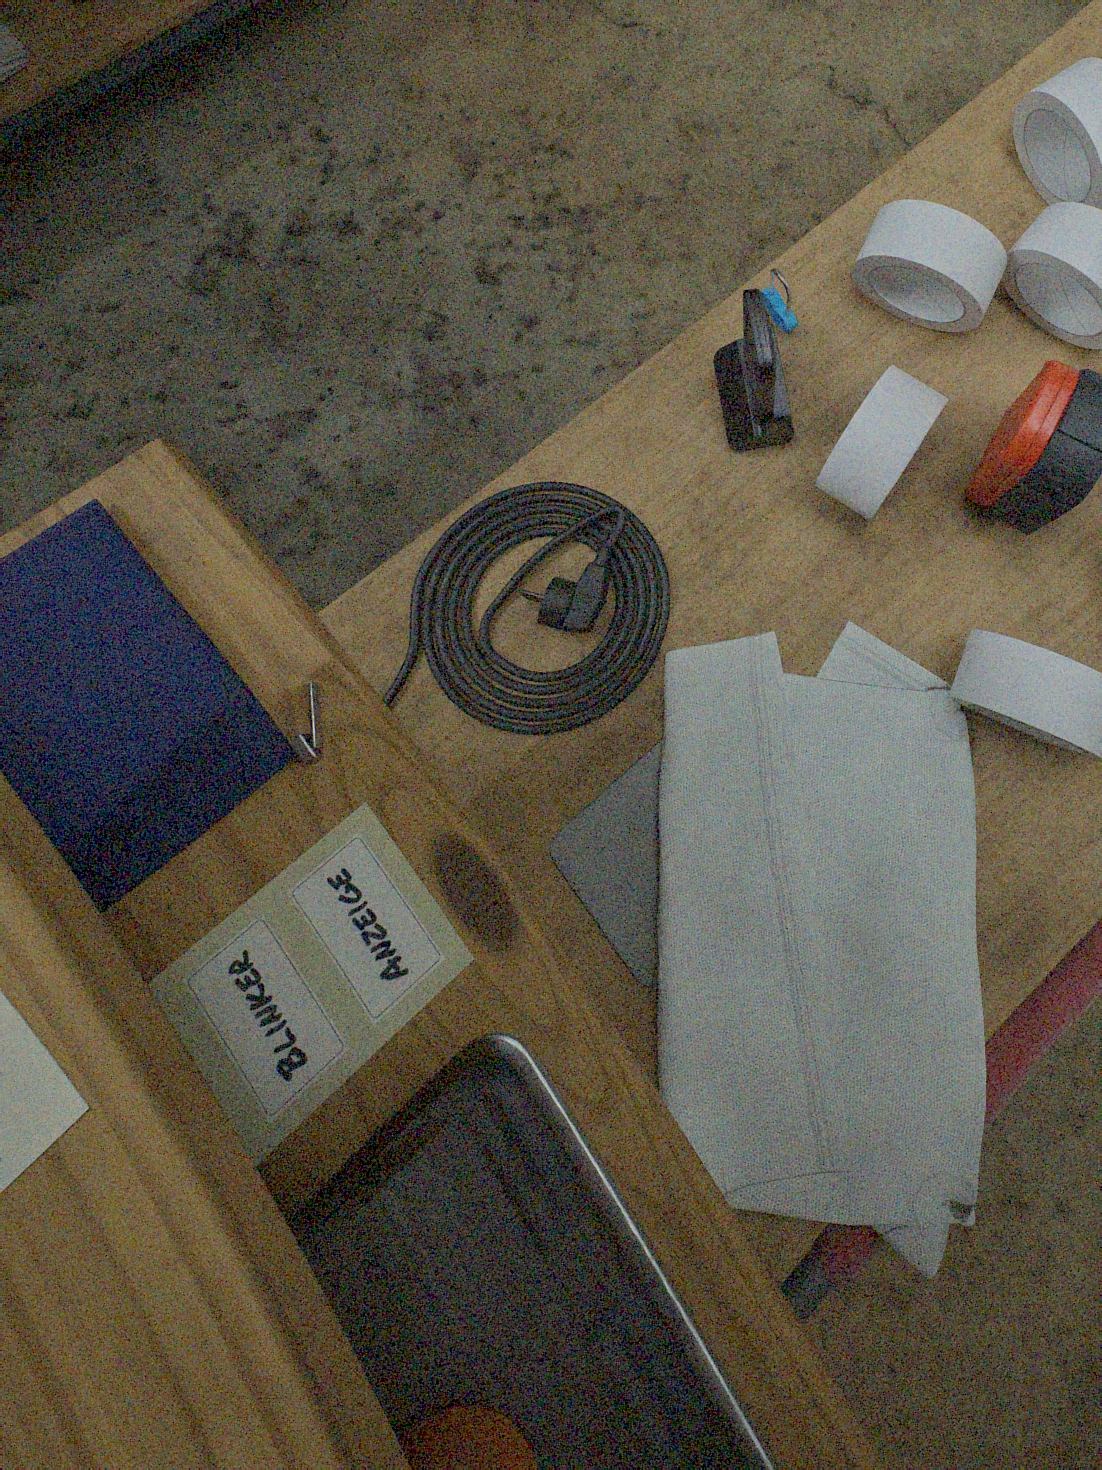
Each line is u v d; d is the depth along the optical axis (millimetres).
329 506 1622
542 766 729
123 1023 207
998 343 810
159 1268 196
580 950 702
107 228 1728
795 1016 689
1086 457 628
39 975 206
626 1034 692
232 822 419
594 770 729
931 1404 1371
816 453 787
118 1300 195
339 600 756
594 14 1841
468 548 760
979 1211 1412
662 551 767
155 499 450
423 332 1694
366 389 1669
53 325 1688
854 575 764
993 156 850
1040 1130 1433
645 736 735
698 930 698
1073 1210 1415
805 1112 677
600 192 1759
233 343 1685
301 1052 400
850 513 775
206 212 1738
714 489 779
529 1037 402
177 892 414
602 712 732
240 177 1754
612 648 743
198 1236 197
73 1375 193
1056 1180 1421
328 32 1821
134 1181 199
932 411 692
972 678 670
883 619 756
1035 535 773
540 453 784
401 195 1752
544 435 1654
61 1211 198
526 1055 374
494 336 1694
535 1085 371
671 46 1828
